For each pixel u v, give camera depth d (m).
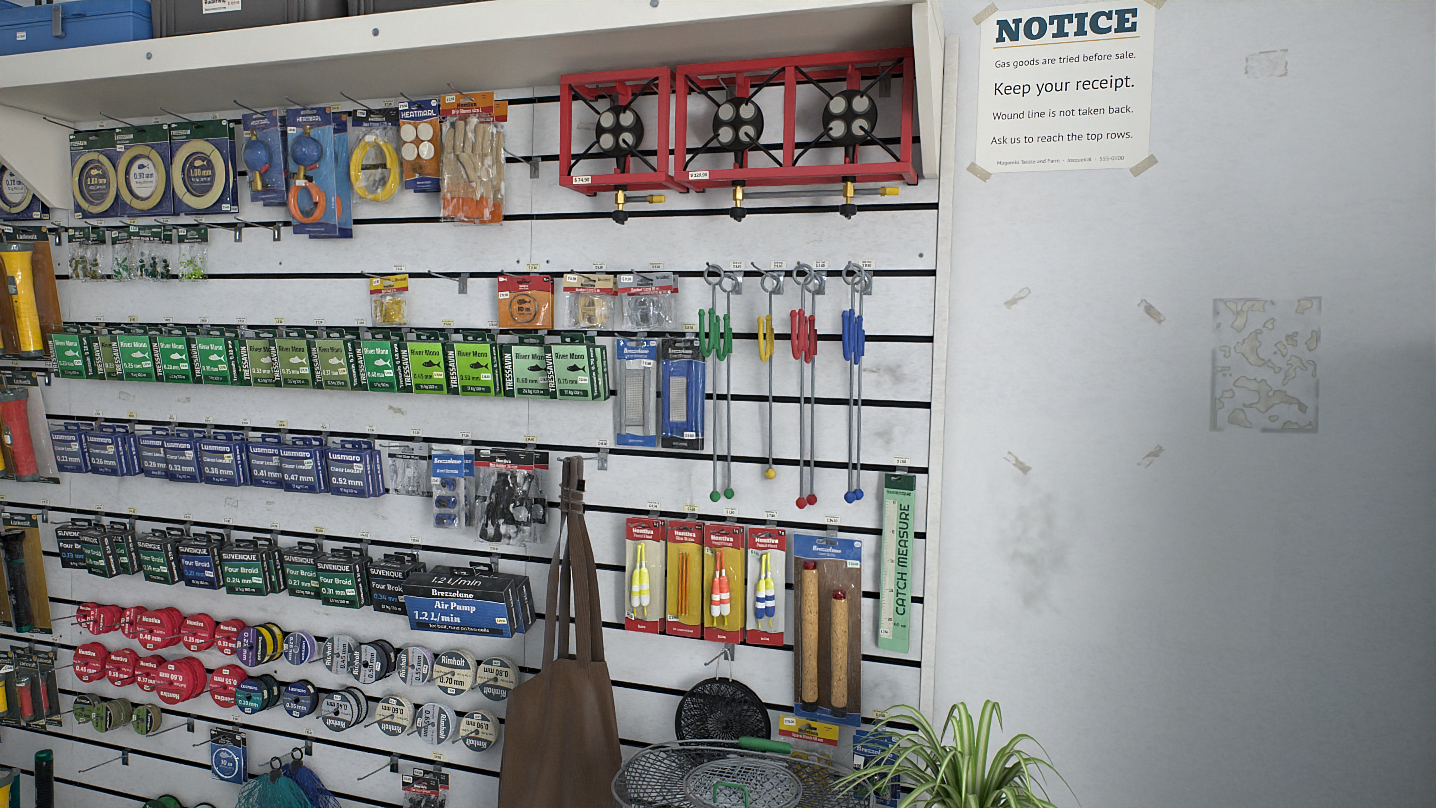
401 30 1.474
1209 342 1.409
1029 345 1.492
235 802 2.037
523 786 1.629
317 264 1.911
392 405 1.865
